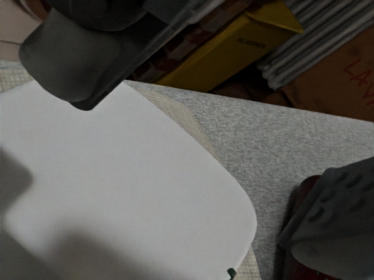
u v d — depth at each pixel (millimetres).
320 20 2005
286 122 311
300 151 300
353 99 1491
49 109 137
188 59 1842
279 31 1820
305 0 2051
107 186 133
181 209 143
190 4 62
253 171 264
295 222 94
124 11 65
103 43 72
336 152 323
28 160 124
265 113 304
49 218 117
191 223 141
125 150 144
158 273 125
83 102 87
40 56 80
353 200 85
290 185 274
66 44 76
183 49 1686
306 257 90
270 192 261
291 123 314
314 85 1561
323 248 87
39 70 83
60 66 79
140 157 146
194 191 150
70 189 126
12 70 208
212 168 160
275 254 235
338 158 320
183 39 1676
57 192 123
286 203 263
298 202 252
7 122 127
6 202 114
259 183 260
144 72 1759
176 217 140
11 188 116
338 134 339
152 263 126
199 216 145
